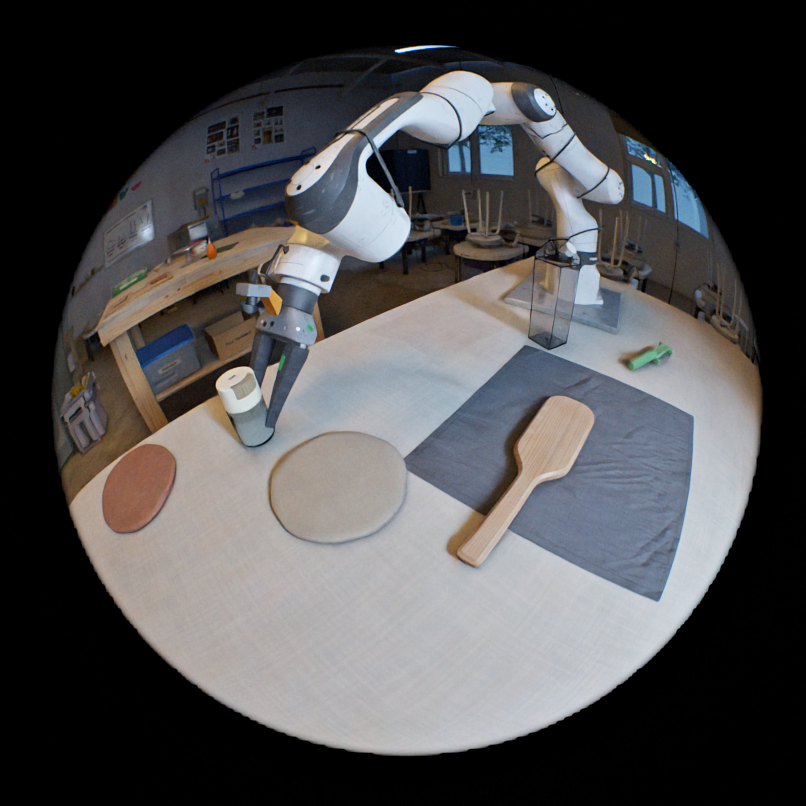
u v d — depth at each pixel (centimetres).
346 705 19.4
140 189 259.9
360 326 74.5
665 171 230.5
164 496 37.9
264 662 22.5
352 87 370.2
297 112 373.9
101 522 32.4
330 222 32.8
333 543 33.9
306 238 41.3
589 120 267.1
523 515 35.3
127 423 179.6
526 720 15.7
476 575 30.4
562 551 31.0
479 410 49.9
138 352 159.7
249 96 274.1
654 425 43.8
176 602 26.0
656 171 248.2
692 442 39.6
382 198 35.1
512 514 34.2
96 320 268.8
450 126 34.7
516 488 36.6
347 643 25.2
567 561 30.0
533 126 46.5
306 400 54.5
